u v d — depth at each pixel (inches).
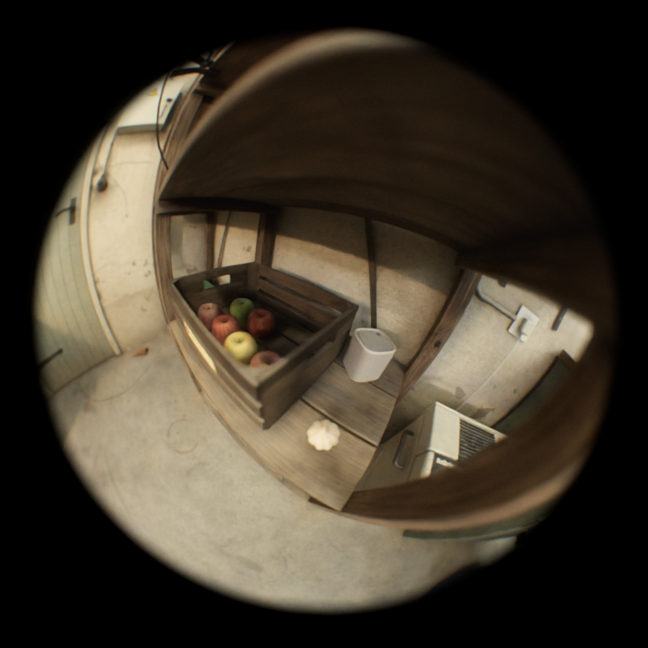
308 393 12.78
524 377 10.09
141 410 15.54
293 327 19.56
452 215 4.36
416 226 9.82
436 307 15.36
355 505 4.93
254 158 3.42
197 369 11.24
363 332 15.33
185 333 12.13
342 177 4.75
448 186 2.55
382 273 17.47
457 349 15.16
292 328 19.34
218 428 21.45
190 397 23.85
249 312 16.93
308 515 12.94
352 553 6.95
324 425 8.84
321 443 8.48
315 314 18.02
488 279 11.19
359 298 20.05
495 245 4.21
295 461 7.86
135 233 16.92
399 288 17.00
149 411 16.58
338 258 19.68
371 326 19.49
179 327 14.33
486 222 3.23
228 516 9.16
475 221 3.60
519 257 2.43
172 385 23.82
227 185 7.11
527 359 9.68
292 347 16.61
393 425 23.81
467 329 13.95
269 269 19.26
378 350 13.44
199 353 10.71
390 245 15.88
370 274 17.42
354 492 6.43
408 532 8.97
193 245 32.82
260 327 15.32
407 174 2.96
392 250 15.96
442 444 8.76
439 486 2.28
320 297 16.90
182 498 7.95
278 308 20.80
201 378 10.72
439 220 5.84
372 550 7.20
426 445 9.15
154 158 9.95
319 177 5.24
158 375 23.70
